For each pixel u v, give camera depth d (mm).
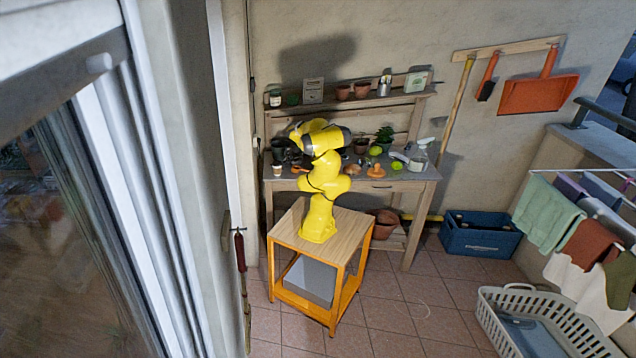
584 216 1121
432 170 1742
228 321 932
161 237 683
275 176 2106
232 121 1845
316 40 1905
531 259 1838
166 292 726
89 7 343
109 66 330
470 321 1771
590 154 1462
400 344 1772
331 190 1589
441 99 1827
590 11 1422
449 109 1839
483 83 1684
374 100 1827
